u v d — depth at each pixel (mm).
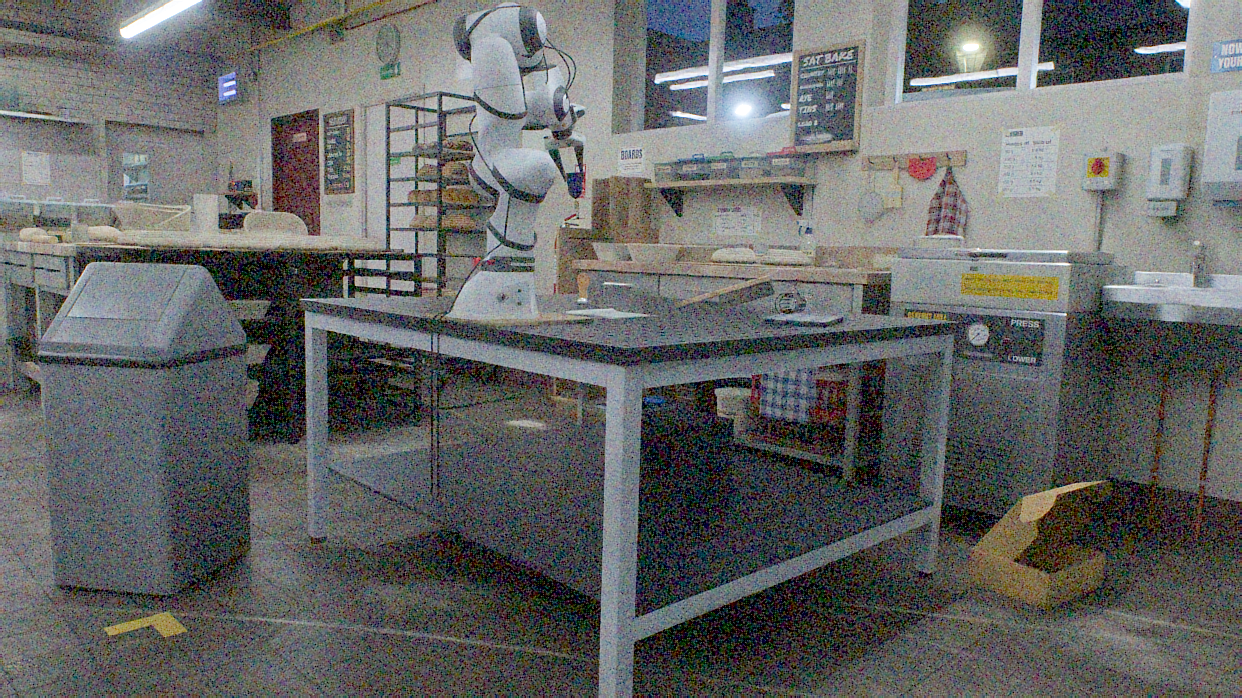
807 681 1852
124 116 8344
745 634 2072
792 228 4006
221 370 2324
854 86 3720
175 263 4153
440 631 2040
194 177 8966
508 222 1948
